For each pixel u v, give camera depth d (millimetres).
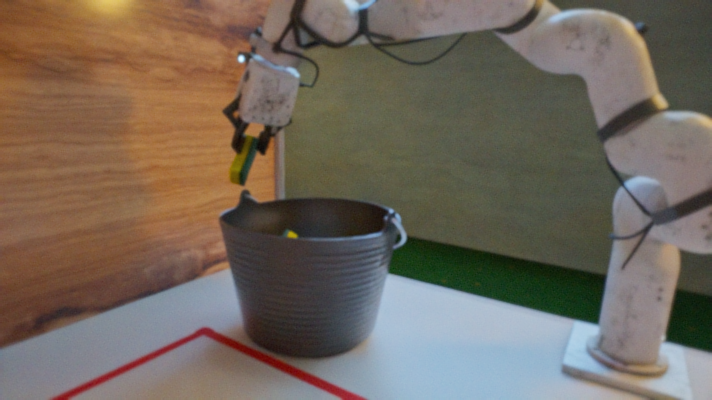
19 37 668
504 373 690
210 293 965
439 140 4071
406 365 707
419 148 4203
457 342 784
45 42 700
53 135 732
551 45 570
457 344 777
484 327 843
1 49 651
